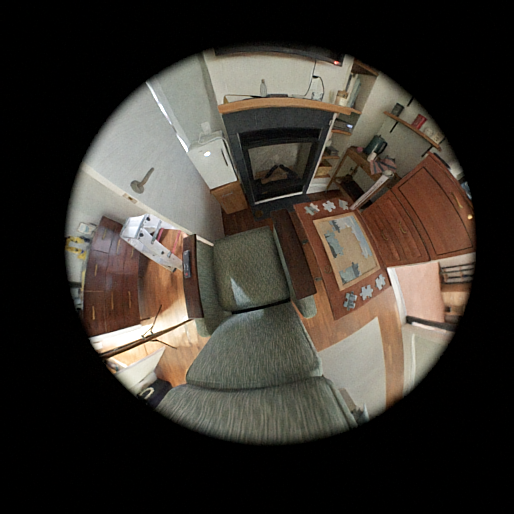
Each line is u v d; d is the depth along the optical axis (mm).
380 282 353
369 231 443
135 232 440
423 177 262
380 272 371
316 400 76
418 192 330
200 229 692
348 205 504
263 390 126
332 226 456
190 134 519
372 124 461
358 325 805
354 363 630
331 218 466
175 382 512
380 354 606
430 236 314
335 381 568
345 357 681
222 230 1182
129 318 533
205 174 667
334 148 850
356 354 674
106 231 507
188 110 348
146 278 1033
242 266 667
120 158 128
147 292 961
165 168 382
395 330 687
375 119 406
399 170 540
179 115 349
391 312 790
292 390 108
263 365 199
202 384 136
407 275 923
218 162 620
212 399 88
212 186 802
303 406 70
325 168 1036
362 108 352
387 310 810
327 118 471
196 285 456
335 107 320
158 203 335
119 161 128
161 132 305
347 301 342
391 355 557
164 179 378
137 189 218
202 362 205
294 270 474
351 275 373
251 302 588
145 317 827
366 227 455
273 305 722
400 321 716
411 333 510
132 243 537
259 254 684
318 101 297
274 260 667
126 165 159
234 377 167
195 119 431
